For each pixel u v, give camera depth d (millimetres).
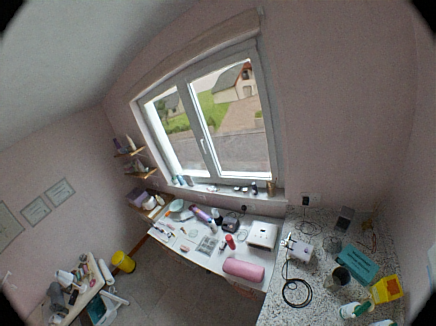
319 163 694
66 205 1179
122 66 918
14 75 209
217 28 516
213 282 1317
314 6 316
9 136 499
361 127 481
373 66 324
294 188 869
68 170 1236
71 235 1170
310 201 844
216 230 1133
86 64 596
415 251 211
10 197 585
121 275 1552
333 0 260
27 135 781
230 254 930
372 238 509
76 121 1301
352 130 514
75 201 1287
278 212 1064
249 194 1129
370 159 516
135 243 1982
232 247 891
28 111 519
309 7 329
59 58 381
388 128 398
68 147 1234
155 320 968
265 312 460
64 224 1120
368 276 344
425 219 205
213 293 1198
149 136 1479
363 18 238
